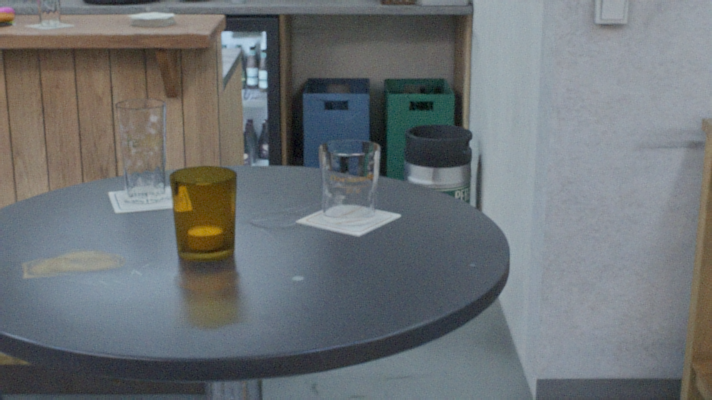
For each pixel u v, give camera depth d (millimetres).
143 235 1267
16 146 2974
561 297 3058
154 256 1198
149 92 2933
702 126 2875
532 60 3198
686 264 3032
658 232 3004
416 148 4321
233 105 3344
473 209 1366
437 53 5369
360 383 3276
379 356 1000
